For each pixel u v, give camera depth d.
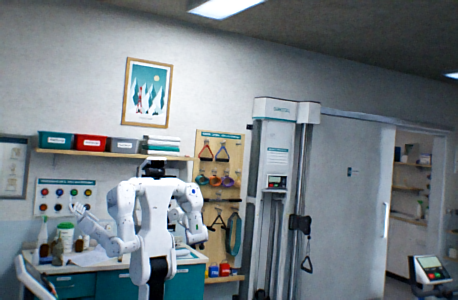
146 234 2.358
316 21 3.303
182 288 3.119
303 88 4.273
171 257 2.423
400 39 3.608
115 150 3.154
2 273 2.981
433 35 3.411
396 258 6.196
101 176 3.305
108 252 2.249
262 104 3.828
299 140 4.261
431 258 2.529
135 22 3.414
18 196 3.011
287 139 3.929
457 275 5.609
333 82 4.469
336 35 3.653
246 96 3.943
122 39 3.365
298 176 3.942
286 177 3.894
